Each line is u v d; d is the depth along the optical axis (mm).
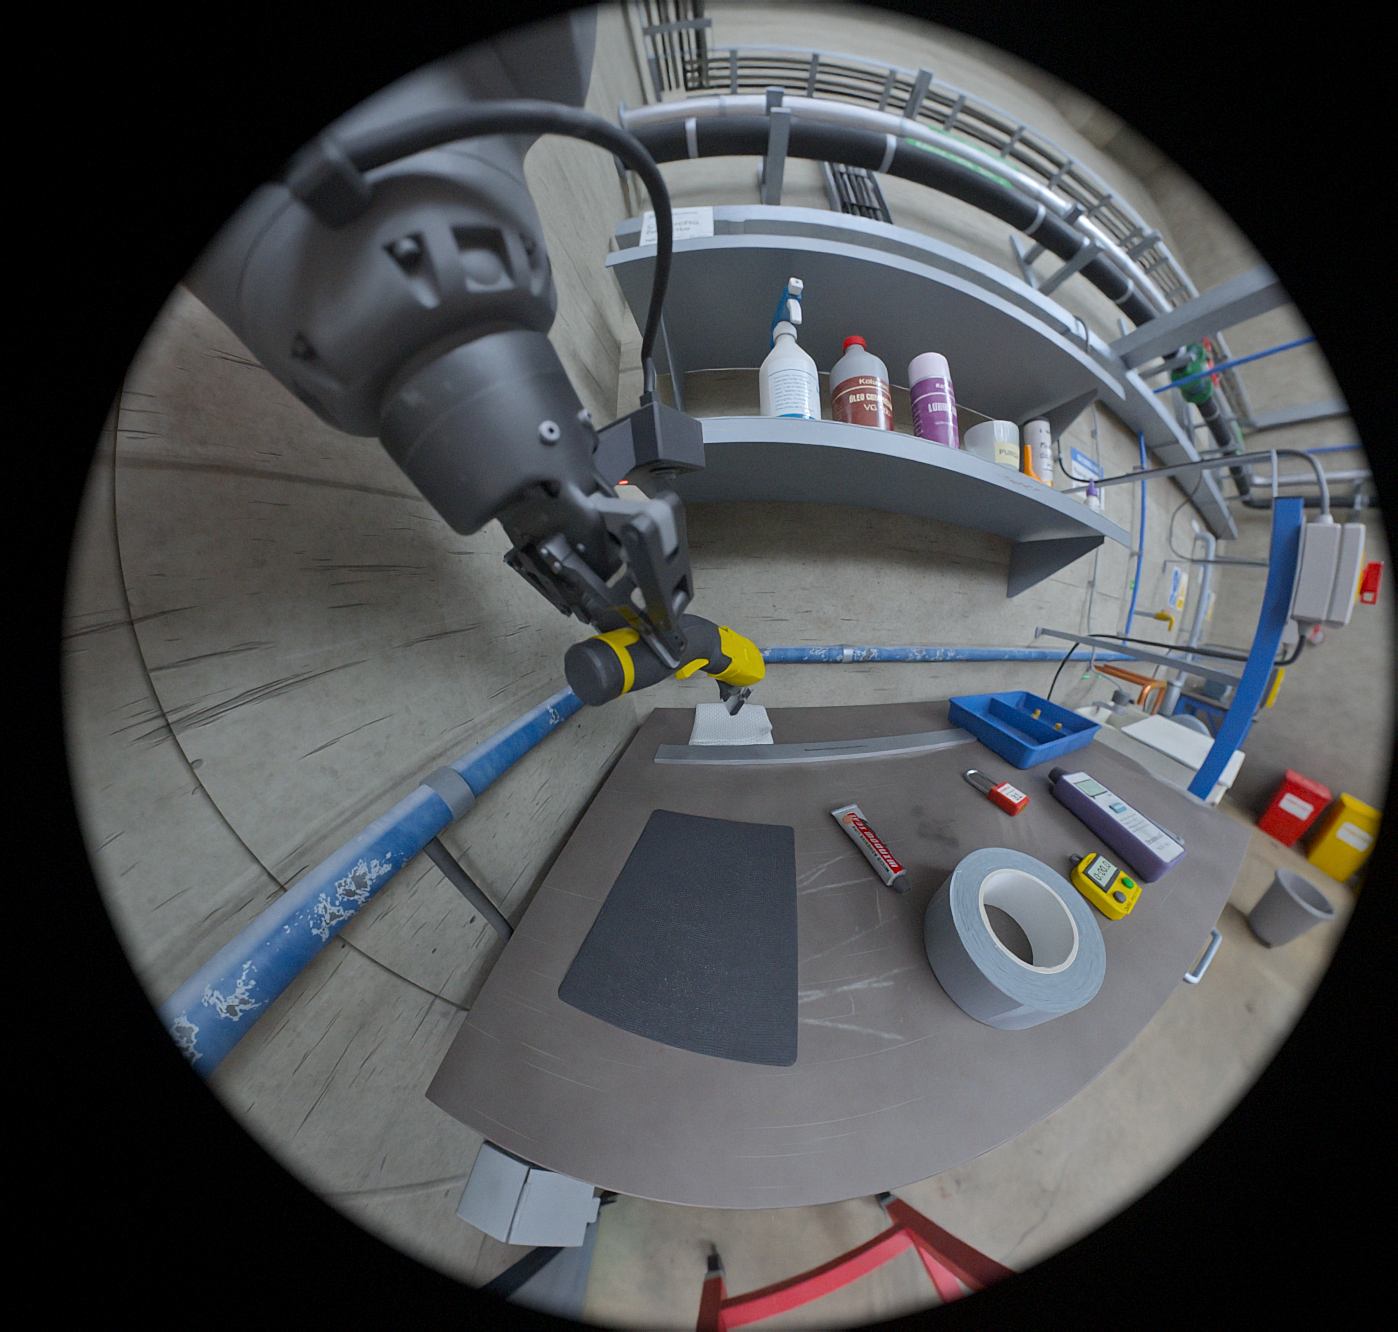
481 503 55
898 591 481
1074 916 61
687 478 333
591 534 82
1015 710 369
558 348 189
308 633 50
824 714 509
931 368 188
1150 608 398
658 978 112
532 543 97
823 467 289
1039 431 229
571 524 79
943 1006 71
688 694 567
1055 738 276
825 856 213
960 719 402
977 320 138
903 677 539
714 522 457
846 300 180
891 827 233
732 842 235
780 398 217
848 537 454
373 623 90
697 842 235
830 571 477
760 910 165
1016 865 116
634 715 574
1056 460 329
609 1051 64
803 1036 76
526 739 194
